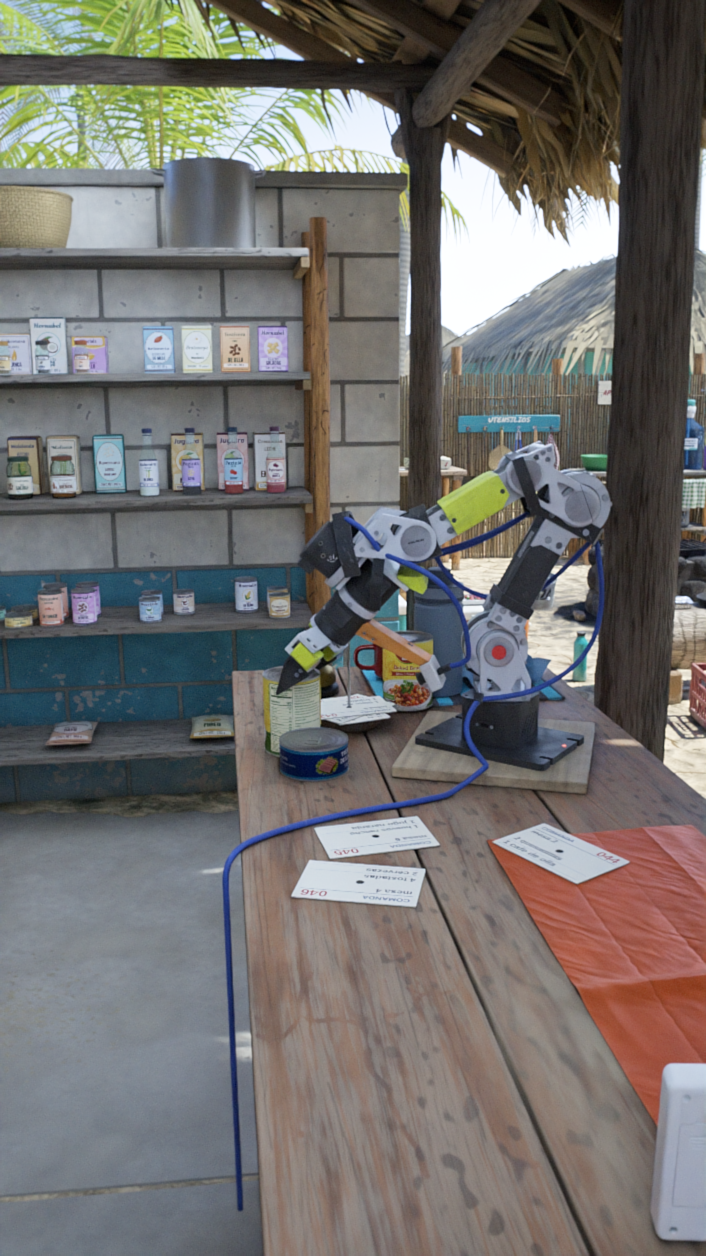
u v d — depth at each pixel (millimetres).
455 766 1226
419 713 1478
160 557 3555
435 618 1508
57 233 3025
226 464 3244
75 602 3233
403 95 3360
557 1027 741
